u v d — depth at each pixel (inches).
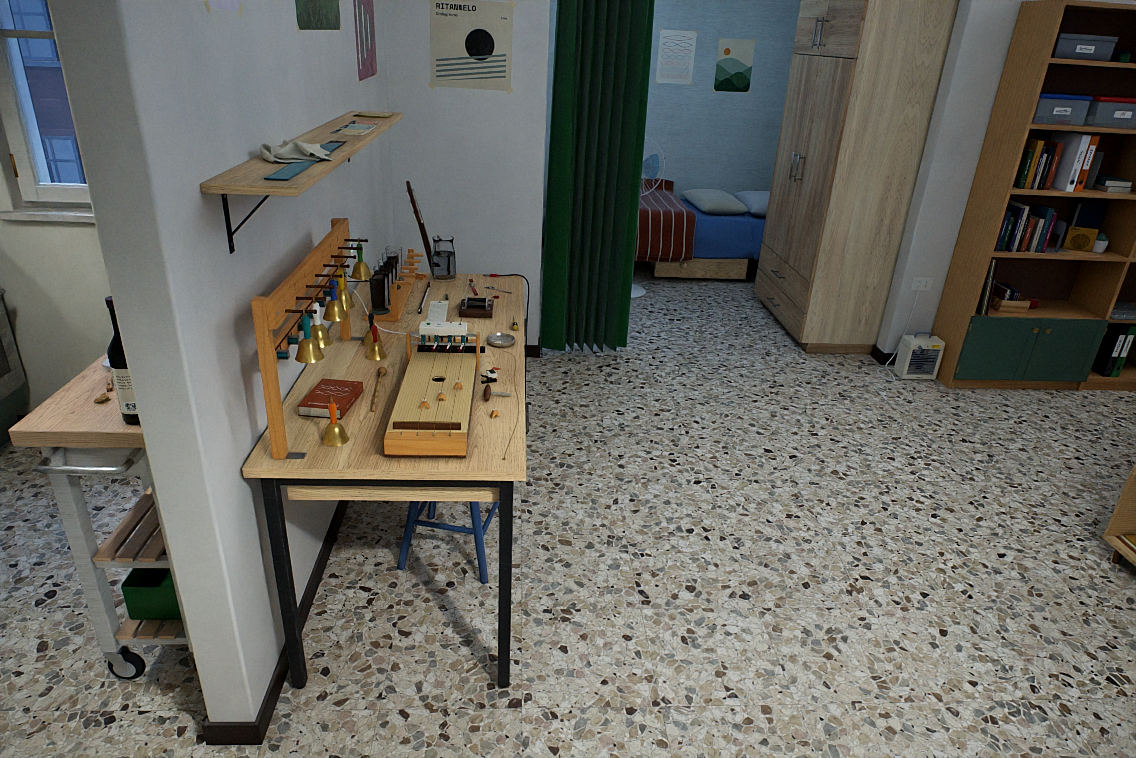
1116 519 109.06
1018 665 91.28
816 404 155.45
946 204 160.84
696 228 222.18
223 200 64.72
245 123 69.83
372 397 83.61
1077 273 168.74
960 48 147.20
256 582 75.42
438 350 90.36
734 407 152.35
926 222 162.36
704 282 229.64
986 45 147.14
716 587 101.97
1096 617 99.78
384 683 84.38
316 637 90.17
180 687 82.37
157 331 56.92
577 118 153.74
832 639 93.98
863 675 88.78
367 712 80.69
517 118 148.39
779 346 184.20
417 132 148.49
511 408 82.81
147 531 79.18
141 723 77.89
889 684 87.68
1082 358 163.53
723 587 102.04
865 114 157.22
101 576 76.96
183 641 80.68
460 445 71.79
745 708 83.59
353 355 93.86
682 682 86.59
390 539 108.08
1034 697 86.77
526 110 147.83
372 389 85.43
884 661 90.96
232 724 75.03
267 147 71.81
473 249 159.46
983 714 84.22
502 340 100.41
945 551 111.66
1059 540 115.50
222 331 65.42
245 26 69.18
